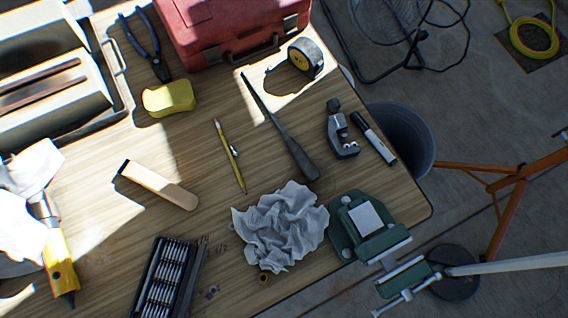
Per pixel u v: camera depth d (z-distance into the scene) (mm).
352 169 715
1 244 569
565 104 1643
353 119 740
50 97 675
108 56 791
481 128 1585
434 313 1313
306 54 727
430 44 1736
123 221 666
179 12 708
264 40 789
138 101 754
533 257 899
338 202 676
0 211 587
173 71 782
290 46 744
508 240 1415
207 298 624
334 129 716
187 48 696
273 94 769
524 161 1536
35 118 663
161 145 721
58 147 713
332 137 710
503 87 1664
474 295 1339
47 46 719
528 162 1535
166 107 718
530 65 1708
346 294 1328
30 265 632
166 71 766
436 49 1727
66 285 586
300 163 696
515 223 1440
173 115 745
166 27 753
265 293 630
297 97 768
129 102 753
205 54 720
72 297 593
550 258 831
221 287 631
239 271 641
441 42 1743
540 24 1790
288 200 658
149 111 719
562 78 1693
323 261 652
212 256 649
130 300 619
